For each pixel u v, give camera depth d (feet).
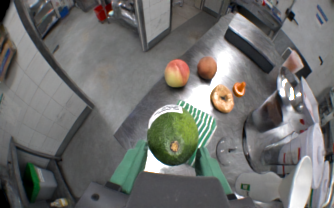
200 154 0.379
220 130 1.178
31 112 1.541
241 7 4.913
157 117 0.438
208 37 1.702
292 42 3.640
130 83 4.729
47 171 2.153
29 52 0.972
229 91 1.254
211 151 1.098
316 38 1.884
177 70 1.132
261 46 1.400
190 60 1.488
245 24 1.587
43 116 2.064
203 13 7.170
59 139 3.044
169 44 5.645
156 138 0.370
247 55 1.646
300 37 2.965
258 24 5.106
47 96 2.038
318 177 0.346
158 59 5.244
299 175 0.368
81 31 6.288
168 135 0.336
